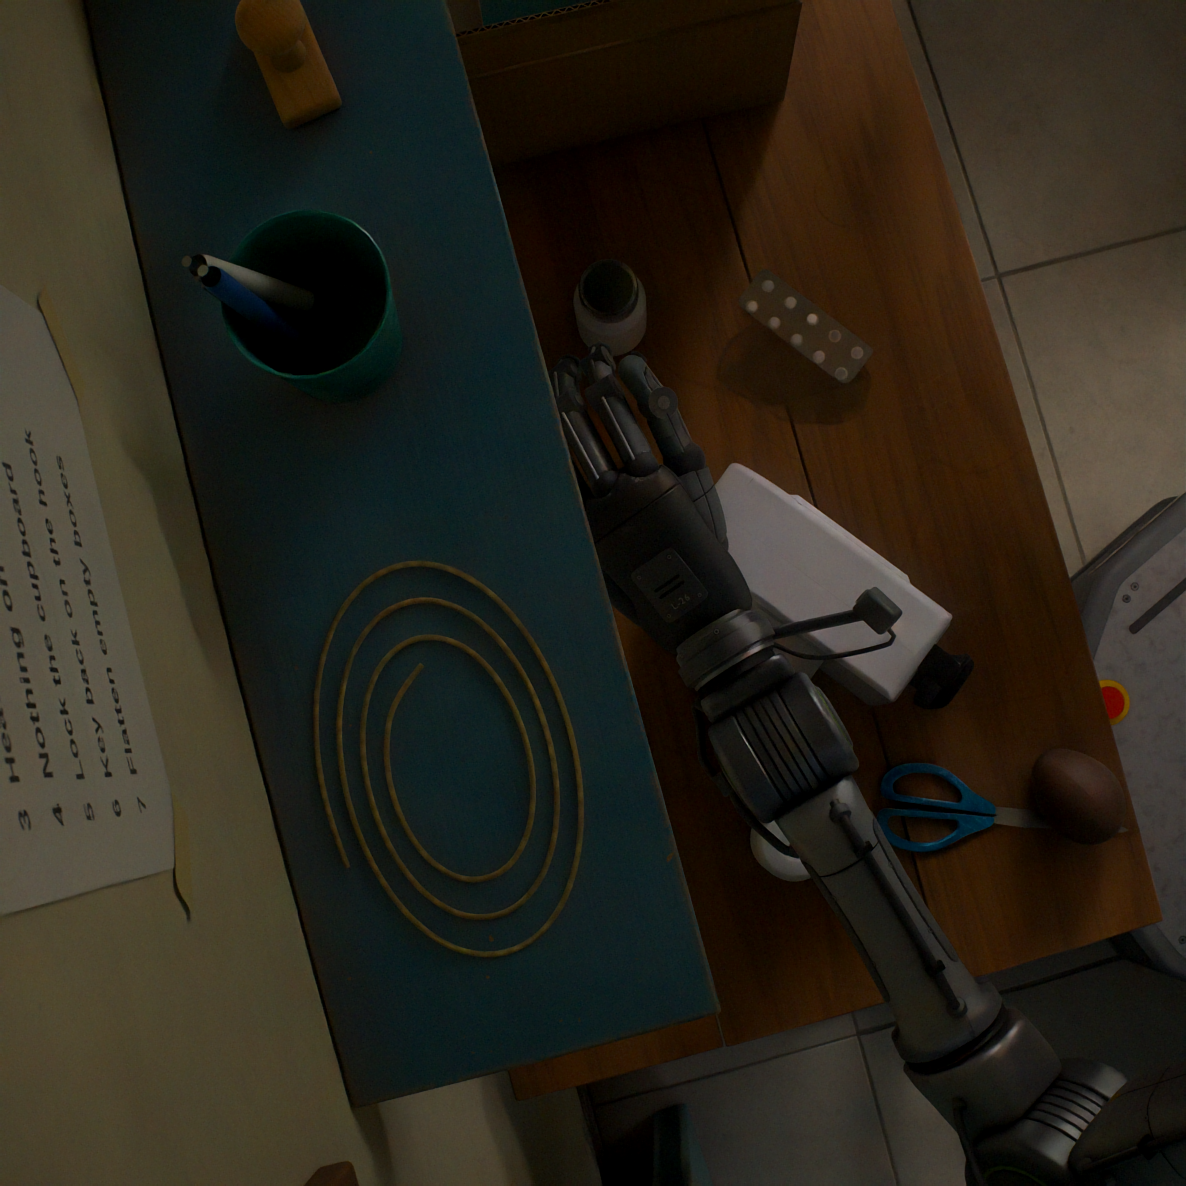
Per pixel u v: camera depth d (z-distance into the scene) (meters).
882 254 1.395
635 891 0.841
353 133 0.879
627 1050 1.345
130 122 0.883
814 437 1.383
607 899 0.841
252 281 0.774
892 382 1.385
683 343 1.393
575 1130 1.841
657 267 1.399
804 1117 2.097
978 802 1.349
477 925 0.842
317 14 0.885
